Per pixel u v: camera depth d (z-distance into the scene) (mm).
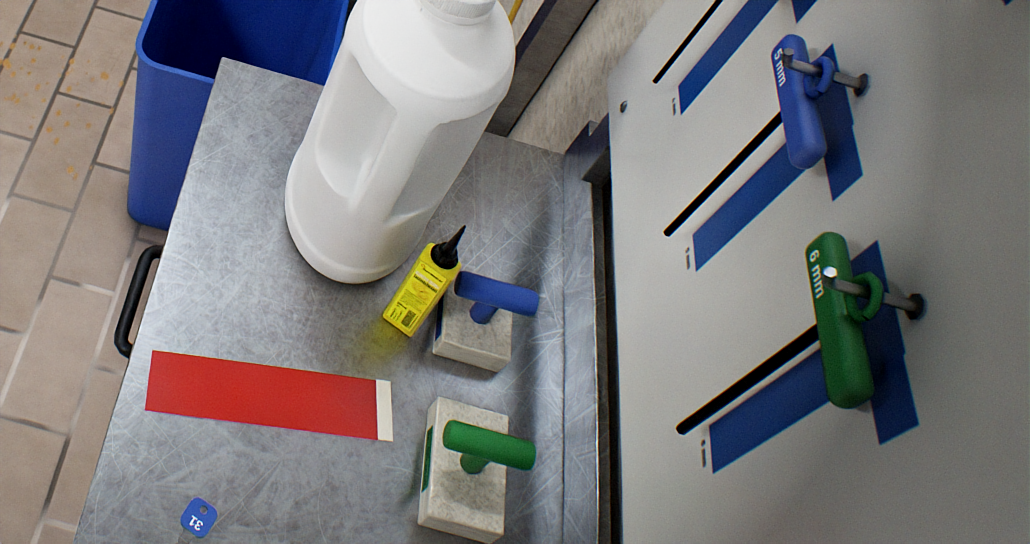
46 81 2080
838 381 456
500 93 746
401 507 784
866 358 457
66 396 1679
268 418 808
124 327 951
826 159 570
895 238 493
